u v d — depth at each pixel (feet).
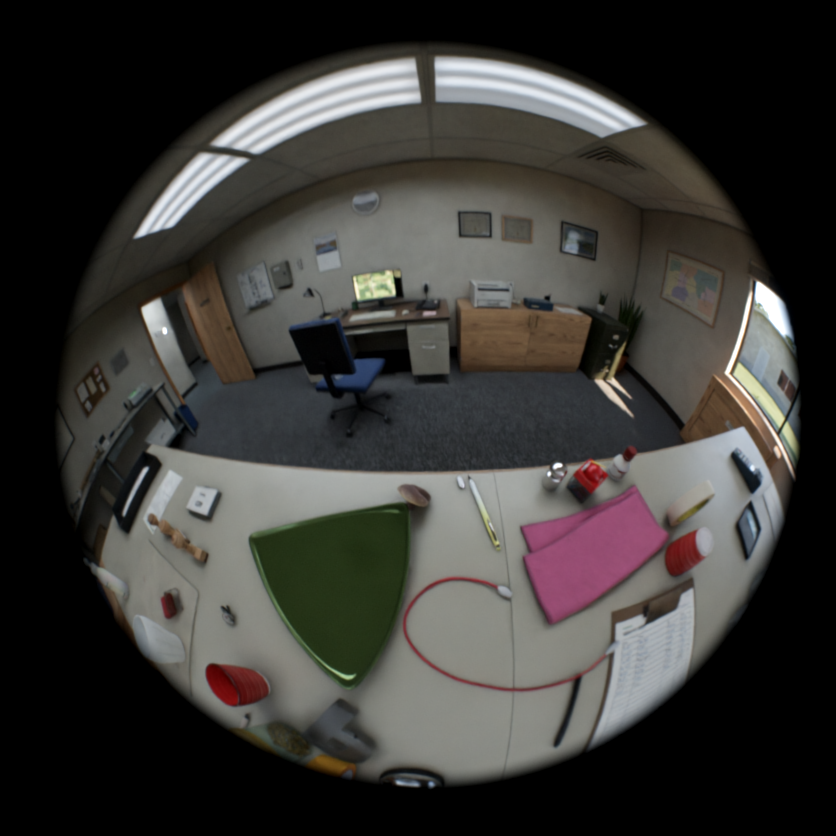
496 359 7.607
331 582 0.789
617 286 6.371
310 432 6.217
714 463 0.838
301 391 8.082
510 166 4.068
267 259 6.335
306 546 0.919
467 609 0.706
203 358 14.767
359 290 6.743
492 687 0.391
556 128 1.363
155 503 0.943
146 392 3.945
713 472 0.788
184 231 2.564
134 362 3.550
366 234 6.158
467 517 1.055
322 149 2.454
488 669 0.472
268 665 0.386
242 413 7.354
